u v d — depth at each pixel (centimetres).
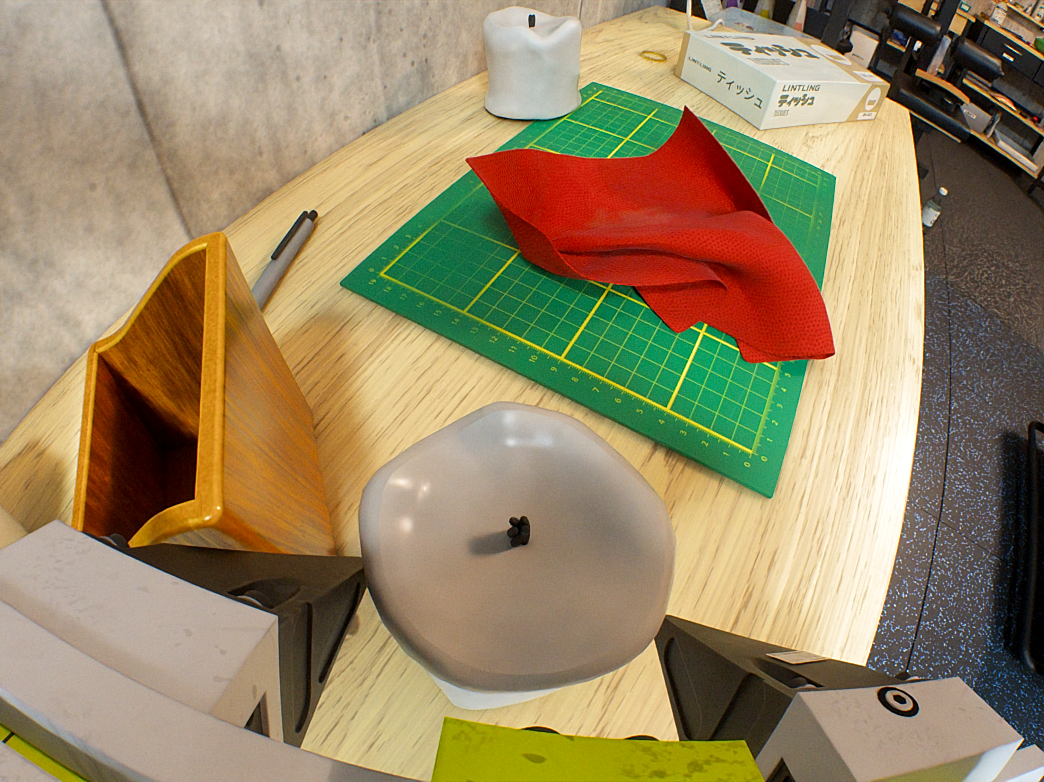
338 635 9.6
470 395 21.3
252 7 19.8
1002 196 201.8
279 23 21.9
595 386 21.5
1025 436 107.5
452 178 29.9
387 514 10.8
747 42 39.5
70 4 11.6
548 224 26.8
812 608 16.8
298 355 21.8
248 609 5.6
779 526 18.7
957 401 112.6
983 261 155.8
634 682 15.3
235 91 22.4
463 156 31.5
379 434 20.0
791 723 6.0
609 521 11.2
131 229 21.1
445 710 14.4
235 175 25.7
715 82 39.3
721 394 21.7
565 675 9.3
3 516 12.8
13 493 16.1
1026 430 108.8
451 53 35.8
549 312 23.6
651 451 20.3
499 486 12.0
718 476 19.9
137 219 21.1
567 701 14.9
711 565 17.8
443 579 10.5
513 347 22.4
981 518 92.7
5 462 16.9
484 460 12.4
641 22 53.9
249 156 25.9
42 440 17.9
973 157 227.1
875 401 22.5
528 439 12.4
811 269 27.2
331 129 30.4
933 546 89.4
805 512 19.1
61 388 19.7
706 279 23.1
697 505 19.1
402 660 15.3
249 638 5.1
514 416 12.4
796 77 35.3
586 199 28.4
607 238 24.0
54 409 19.0
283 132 27.1
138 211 21.0
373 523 10.6
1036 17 158.5
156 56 17.0
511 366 21.8
